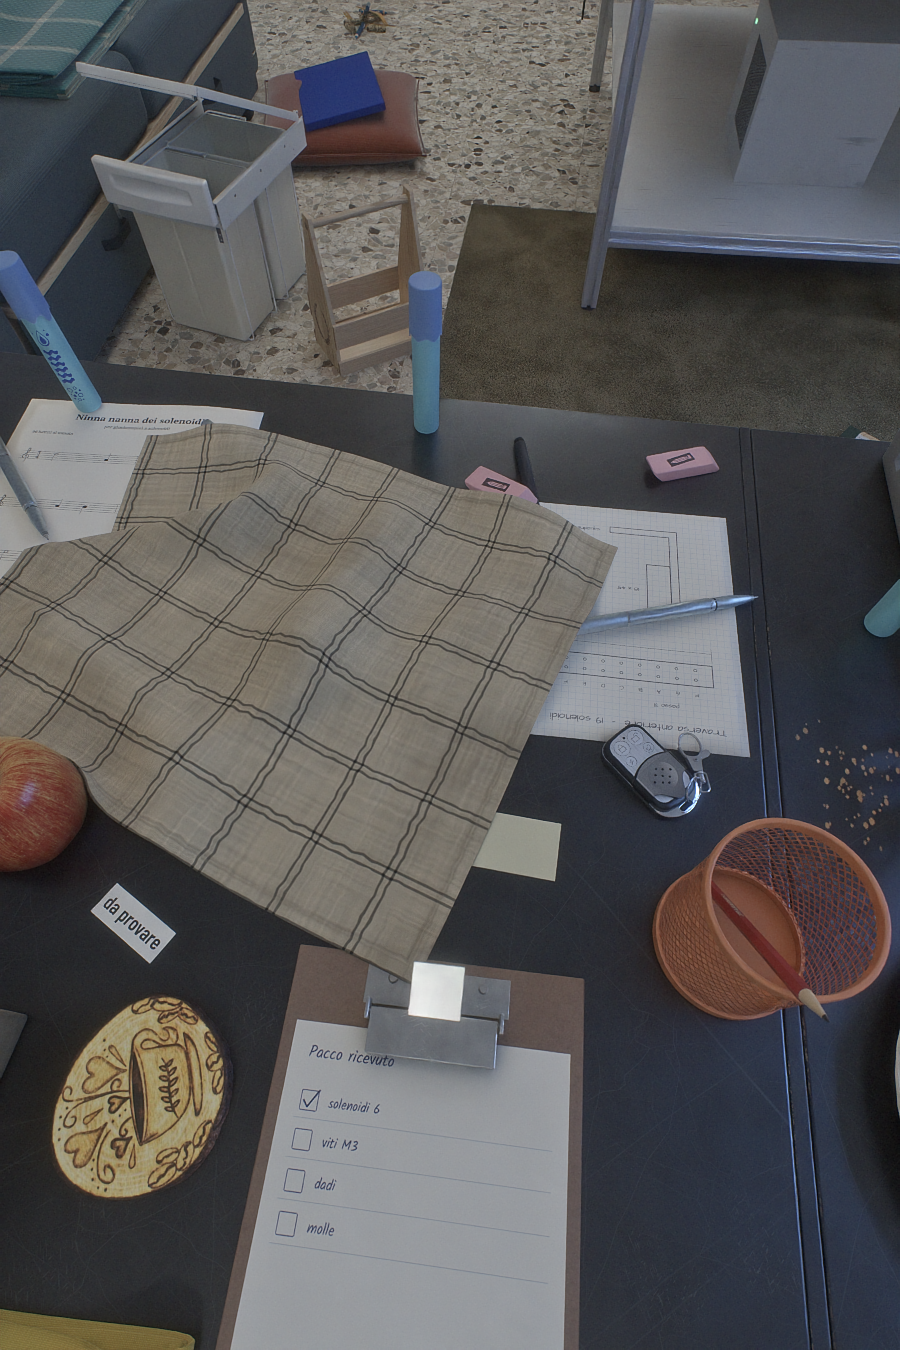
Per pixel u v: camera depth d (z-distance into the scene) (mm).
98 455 599
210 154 1698
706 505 572
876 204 1794
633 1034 383
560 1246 336
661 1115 364
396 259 2084
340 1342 319
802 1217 344
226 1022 385
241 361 1855
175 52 1964
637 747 453
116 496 575
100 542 539
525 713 465
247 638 498
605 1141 359
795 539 554
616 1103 367
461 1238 337
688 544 552
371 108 2228
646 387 1787
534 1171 350
